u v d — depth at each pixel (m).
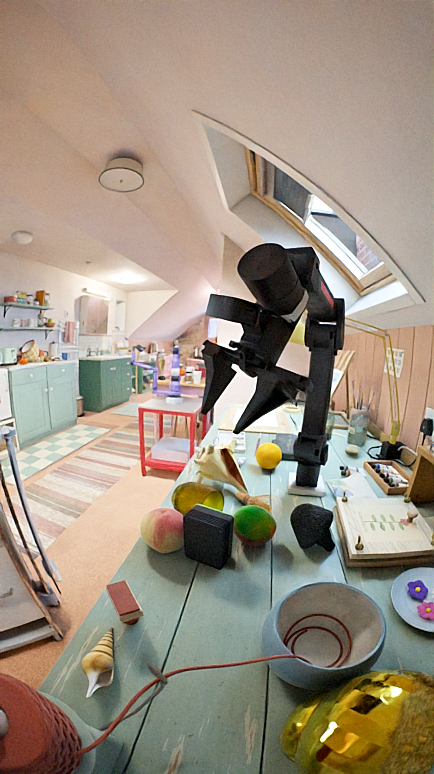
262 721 0.107
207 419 2.433
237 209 1.388
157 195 1.938
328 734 0.052
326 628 0.226
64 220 1.623
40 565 0.909
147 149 1.253
